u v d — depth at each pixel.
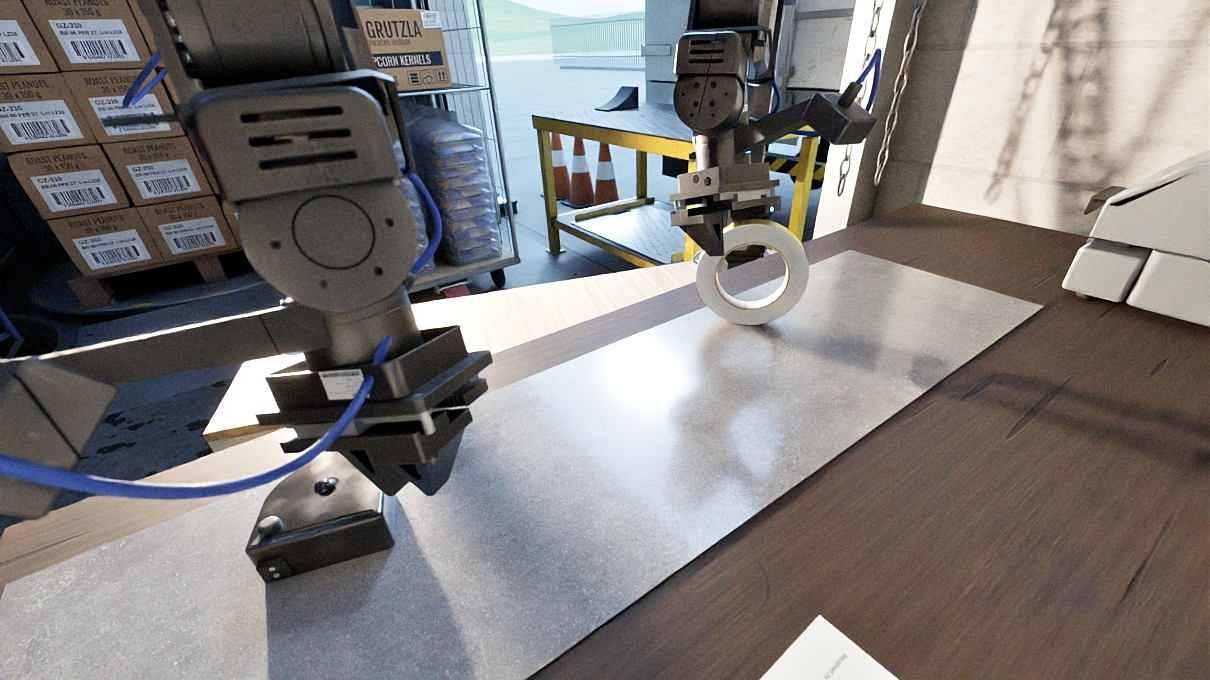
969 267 0.713
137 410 1.741
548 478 0.391
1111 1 0.732
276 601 0.311
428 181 2.137
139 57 2.039
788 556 0.328
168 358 0.177
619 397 0.477
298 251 0.177
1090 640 0.277
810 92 2.402
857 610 0.295
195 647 0.288
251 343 0.204
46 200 2.053
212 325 0.191
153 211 2.258
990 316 0.588
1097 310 0.594
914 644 0.278
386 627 0.295
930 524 0.345
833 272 0.711
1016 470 0.384
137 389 1.832
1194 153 0.718
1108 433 0.416
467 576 0.321
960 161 0.953
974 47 0.878
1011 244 0.783
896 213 0.935
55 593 0.320
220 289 2.424
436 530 0.353
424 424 0.237
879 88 0.942
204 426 1.653
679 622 0.293
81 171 2.076
